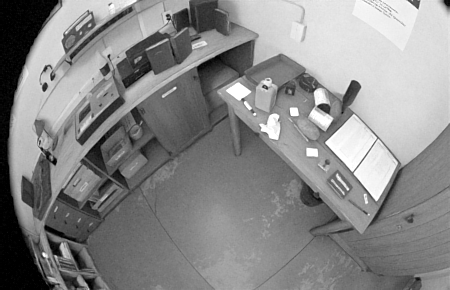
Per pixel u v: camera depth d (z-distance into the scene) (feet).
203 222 4.602
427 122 1.811
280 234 4.514
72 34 1.266
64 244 2.316
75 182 2.791
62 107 2.492
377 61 2.120
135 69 2.889
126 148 3.676
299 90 3.331
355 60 2.476
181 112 4.166
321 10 2.237
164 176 5.096
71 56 1.581
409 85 1.830
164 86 3.241
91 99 2.620
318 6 2.210
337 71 2.955
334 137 2.880
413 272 1.642
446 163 1.108
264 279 3.971
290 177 5.181
